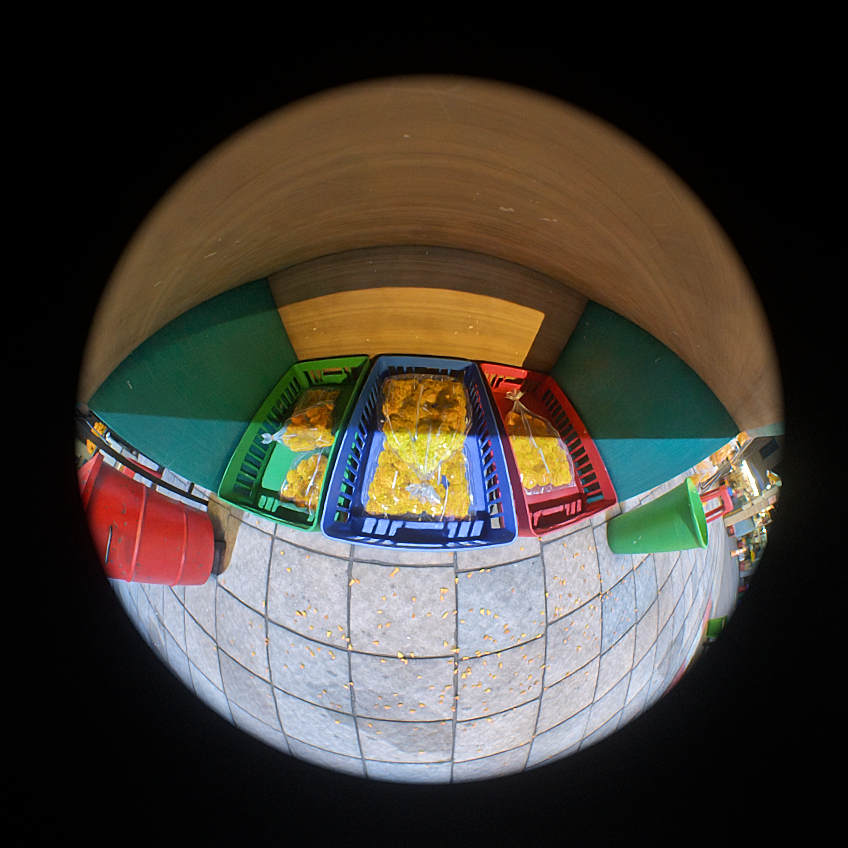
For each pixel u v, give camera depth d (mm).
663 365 127
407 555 365
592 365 356
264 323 299
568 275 172
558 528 228
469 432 501
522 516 259
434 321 450
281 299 310
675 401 110
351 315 414
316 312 382
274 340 364
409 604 279
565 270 151
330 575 297
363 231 123
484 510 362
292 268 244
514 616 247
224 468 220
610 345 273
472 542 280
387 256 281
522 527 252
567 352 460
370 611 253
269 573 245
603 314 265
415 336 493
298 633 155
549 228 54
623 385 254
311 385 579
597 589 237
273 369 391
